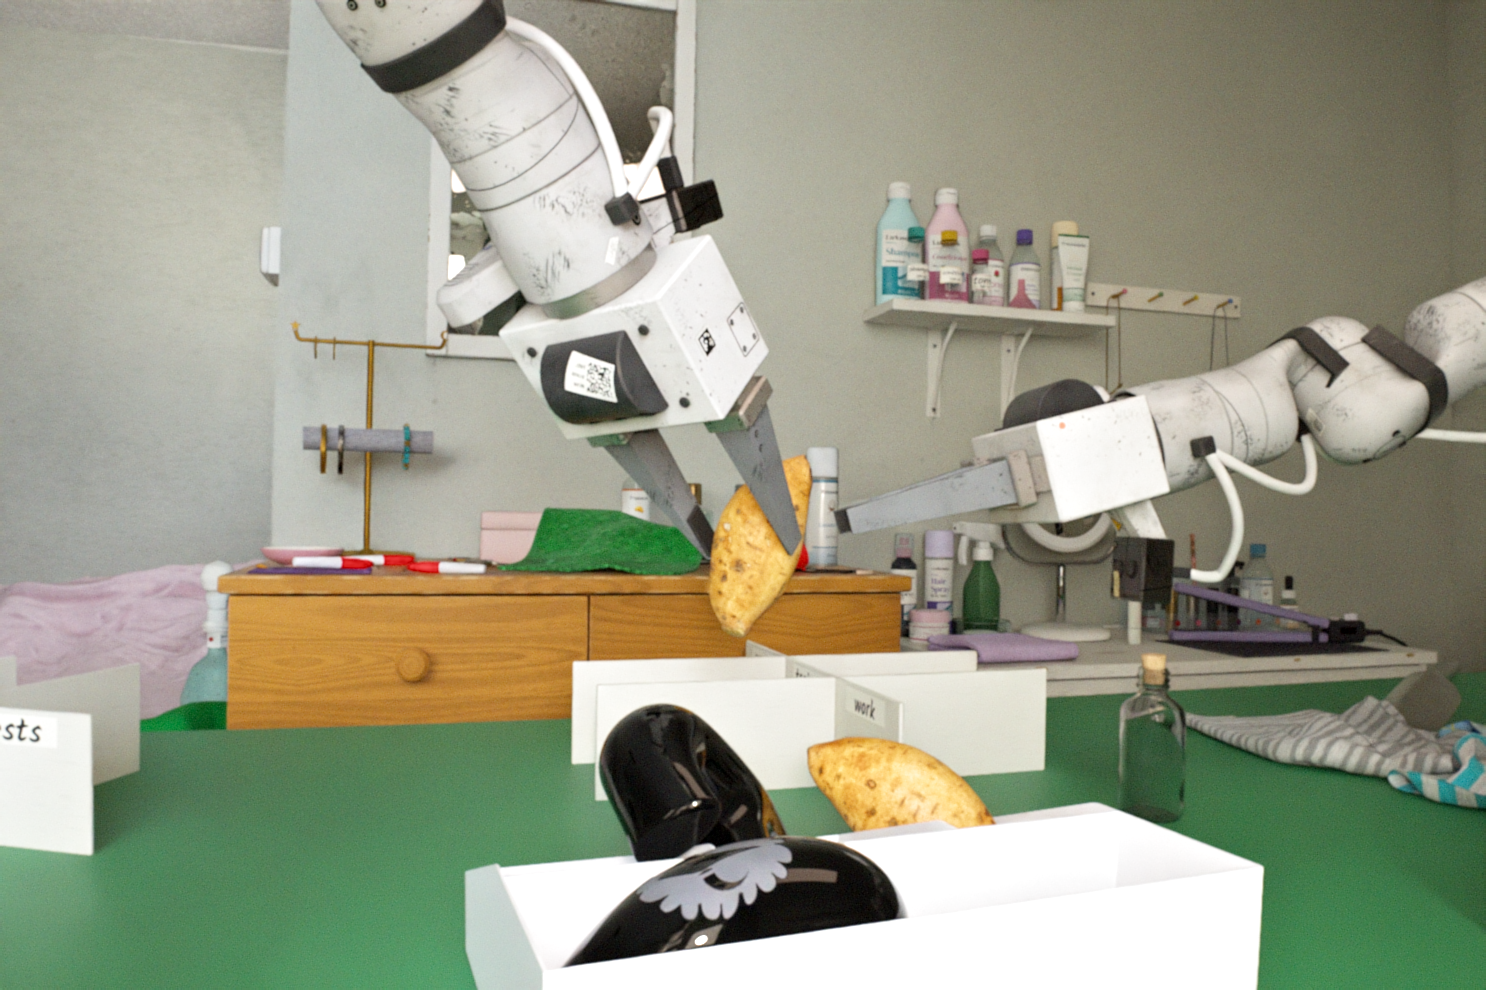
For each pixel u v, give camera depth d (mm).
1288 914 501
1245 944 368
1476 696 1117
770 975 305
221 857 557
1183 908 359
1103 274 1932
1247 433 691
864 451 1805
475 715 1222
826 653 1336
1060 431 646
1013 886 423
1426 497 2135
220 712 1647
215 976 415
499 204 510
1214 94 2002
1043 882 428
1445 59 2164
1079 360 1917
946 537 1743
